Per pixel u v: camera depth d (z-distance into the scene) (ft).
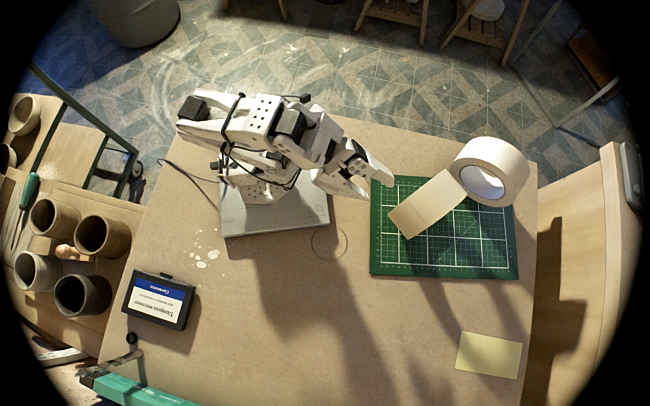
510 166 1.309
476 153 1.387
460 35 5.064
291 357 1.416
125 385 1.272
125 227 1.864
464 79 5.077
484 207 1.643
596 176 1.551
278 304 1.488
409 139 1.770
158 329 1.436
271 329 1.453
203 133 1.051
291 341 1.438
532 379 1.666
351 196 1.239
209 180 1.591
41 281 1.601
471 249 1.573
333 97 4.900
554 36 5.547
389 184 1.230
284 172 1.250
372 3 4.991
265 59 5.111
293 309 1.483
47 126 2.653
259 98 0.970
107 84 4.951
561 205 1.832
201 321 1.455
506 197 1.415
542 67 5.250
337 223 1.614
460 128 4.779
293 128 0.921
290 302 1.492
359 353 1.427
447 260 1.554
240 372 1.390
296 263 1.549
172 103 4.829
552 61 5.316
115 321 1.439
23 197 1.884
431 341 1.446
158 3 4.600
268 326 1.457
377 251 1.562
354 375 1.396
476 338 1.448
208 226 1.597
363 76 5.035
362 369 1.405
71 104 2.753
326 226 1.608
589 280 1.449
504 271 1.539
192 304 1.478
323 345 1.436
